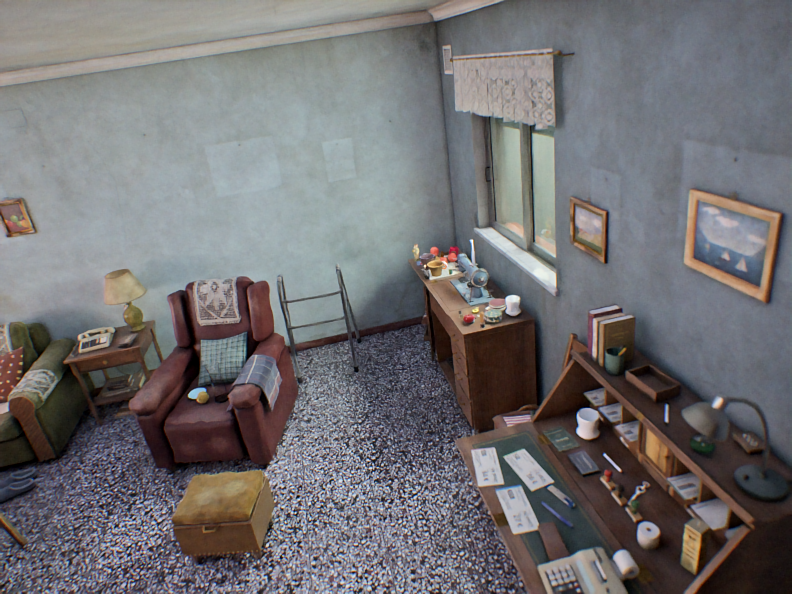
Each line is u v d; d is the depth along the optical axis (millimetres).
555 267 3165
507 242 3659
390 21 3924
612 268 2326
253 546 2734
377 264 4658
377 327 4880
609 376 2108
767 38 1379
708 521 1676
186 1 1771
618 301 2333
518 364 3279
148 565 2875
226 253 4359
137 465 3658
